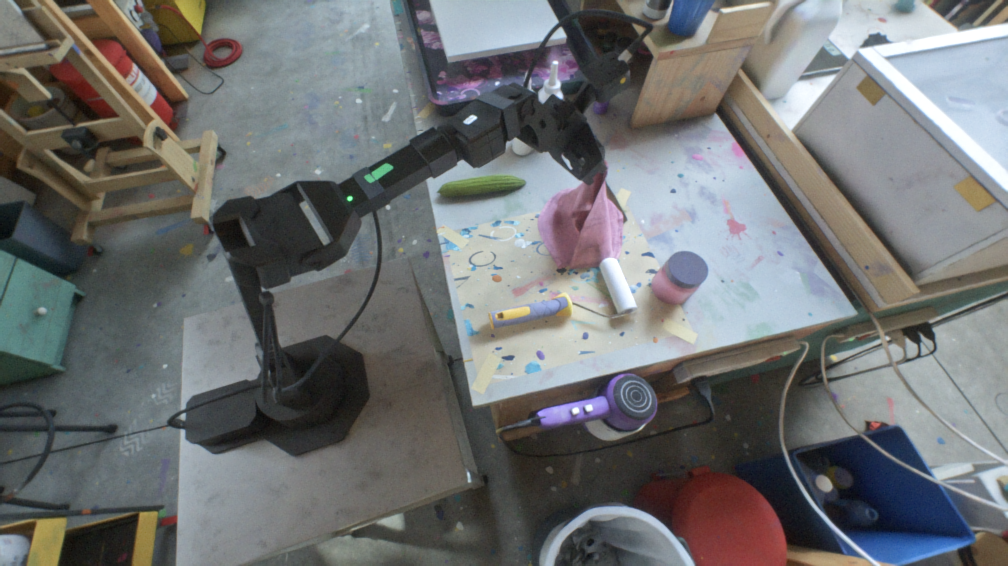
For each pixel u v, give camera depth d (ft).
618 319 2.411
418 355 2.521
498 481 4.547
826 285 2.498
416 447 2.274
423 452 2.262
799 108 3.132
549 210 2.785
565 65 3.481
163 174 5.846
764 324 2.385
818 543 3.503
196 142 6.528
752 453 4.646
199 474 2.225
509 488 4.513
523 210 2.795
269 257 1.240
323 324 2.626
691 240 2.663
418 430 2.316
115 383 5.119
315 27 8.596
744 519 3.242
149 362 5.240
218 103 7.527
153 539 4.028
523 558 4.211
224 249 1.286
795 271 2.546
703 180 2.897
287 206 1.400
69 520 4.426
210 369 2.497
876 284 2.401
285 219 1.363
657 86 2.831
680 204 2.801
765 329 2.371
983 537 3.552
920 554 3.229
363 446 2.280
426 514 4.407
